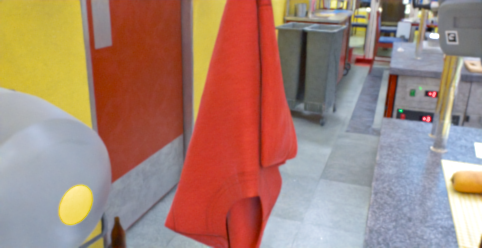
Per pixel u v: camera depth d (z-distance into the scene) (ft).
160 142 8.386
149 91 7.738
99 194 0.869
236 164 1.489
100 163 0.876
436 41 9.271
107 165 0.913
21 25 4.671
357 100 16.187
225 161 1.533
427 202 2.837
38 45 4.932
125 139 7.218
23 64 4.768
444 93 3.530
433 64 7.973
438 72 7.422
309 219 8.187
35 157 0.756
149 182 8.181
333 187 9.454
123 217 7.482
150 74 7.691
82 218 0.831
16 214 0.736
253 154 1.471
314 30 12.455
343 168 10.405
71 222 0.809
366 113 14.664
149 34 7.479
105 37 6.346
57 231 0.793
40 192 0.754
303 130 12.899
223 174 1.552
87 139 0.858
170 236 7.551
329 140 12.163
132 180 7.596
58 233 0.797
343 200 8.915
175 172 9.187
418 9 21.719
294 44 12.911
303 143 11.897
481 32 1.695
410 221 2.609
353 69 21.617
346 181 9.747
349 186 9.518
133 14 6.945
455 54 1.854
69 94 5.524
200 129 1.567
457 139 3.970
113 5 6.428
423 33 8.346
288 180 9.726
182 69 8.864
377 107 15.375
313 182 9.661
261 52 1.467
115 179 7.100
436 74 7.443
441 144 3.640
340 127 13.236
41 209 0.758
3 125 0.769
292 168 10.336
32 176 0.747
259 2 1.435
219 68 1.490
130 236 7.523
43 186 0.757
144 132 7.767
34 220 0.755
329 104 13.678
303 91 14.107
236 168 1.491
